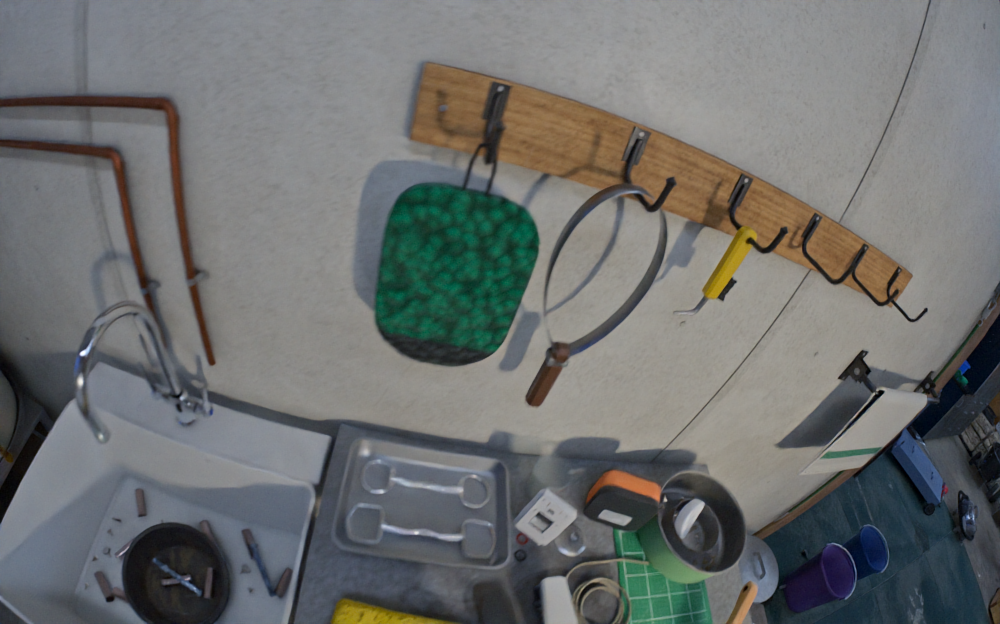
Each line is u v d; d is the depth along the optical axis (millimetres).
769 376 704
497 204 408
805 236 482
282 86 404
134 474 738
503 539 645
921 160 396
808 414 809
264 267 557
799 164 439
